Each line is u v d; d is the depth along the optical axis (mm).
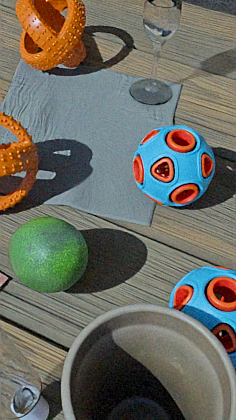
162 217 567
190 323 380
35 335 481
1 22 781
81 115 662
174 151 519
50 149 624
